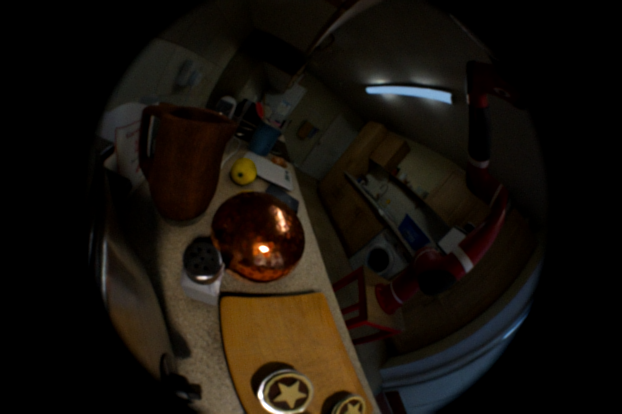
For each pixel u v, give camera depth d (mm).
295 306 183
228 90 546
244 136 675
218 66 281
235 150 466
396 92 1179
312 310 193
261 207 194
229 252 145
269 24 190
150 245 97
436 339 609
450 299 736
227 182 319
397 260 1431
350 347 173
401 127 2101
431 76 586
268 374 76
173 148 89
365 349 899
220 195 272
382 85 1333
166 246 120
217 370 53
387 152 2293
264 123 496
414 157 2098
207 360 56
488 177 219
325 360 124
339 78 1901
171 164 96
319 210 2761
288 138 3398
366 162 2739
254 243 156
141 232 91
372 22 370
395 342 930
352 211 2256
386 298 551
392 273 1417
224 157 388
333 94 2855
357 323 457
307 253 324
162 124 69
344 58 1193
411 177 2079
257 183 410
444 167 1582
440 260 333
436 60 375
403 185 2162
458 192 1150
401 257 1401
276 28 217
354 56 1043
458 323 523
